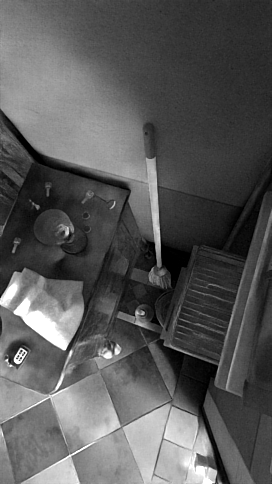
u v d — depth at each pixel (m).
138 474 1.645
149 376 1.748
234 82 0.500
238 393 0.537
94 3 0.454
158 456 1.653
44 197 1.052
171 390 1.718
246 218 0.861
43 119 0.820
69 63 0.585
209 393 1.595
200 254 1.071
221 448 1.079
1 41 0.596
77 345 1.027
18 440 1.750
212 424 1.322
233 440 0.974
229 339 0.570
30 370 0.920
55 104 0.732
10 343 0.946
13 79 0.696
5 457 1.738
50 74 0.635
